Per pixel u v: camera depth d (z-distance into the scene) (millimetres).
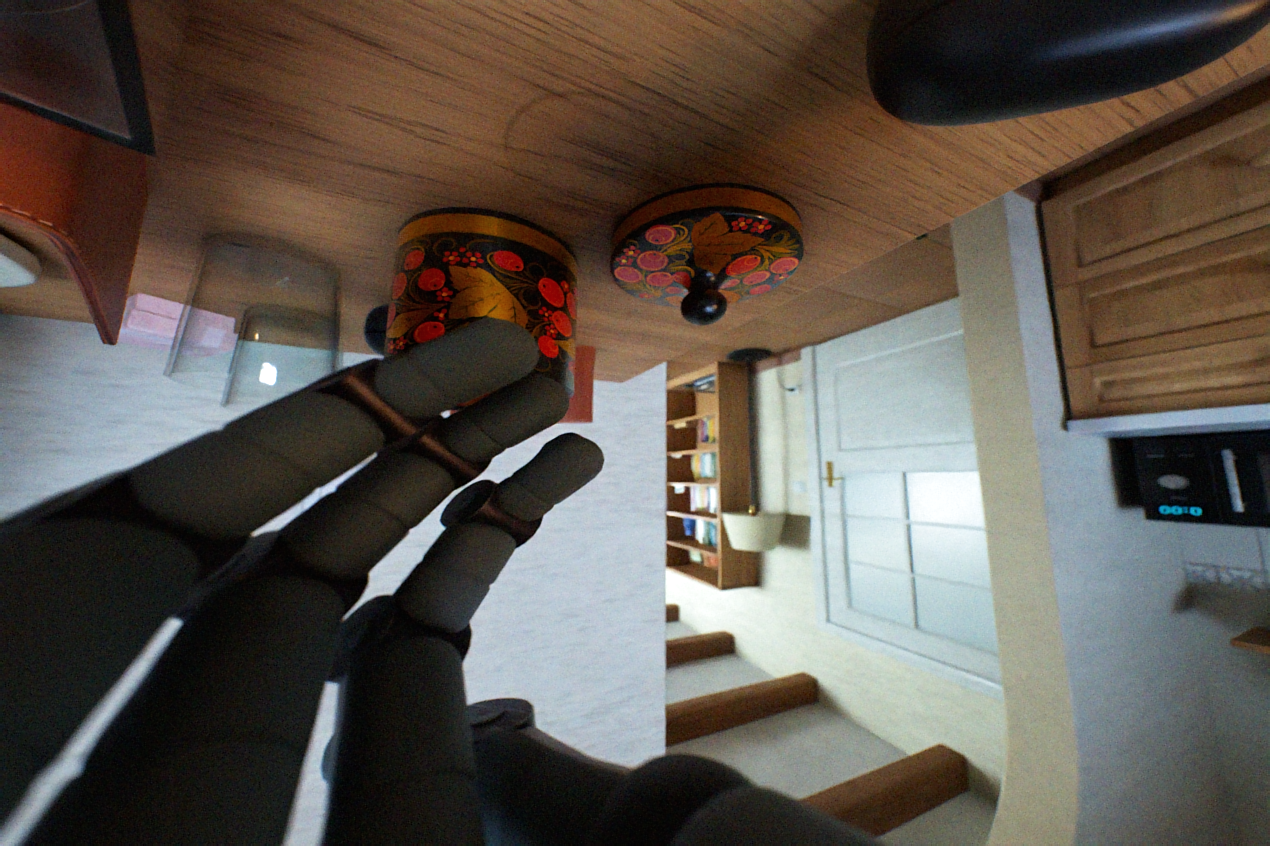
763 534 2345
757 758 1787
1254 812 1071
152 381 343
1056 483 950
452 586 69
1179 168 878
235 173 160
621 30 108
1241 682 1102
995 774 1548
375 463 70
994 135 139
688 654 2733
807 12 103
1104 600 972
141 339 283
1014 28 76
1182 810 996
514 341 63
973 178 159
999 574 981
